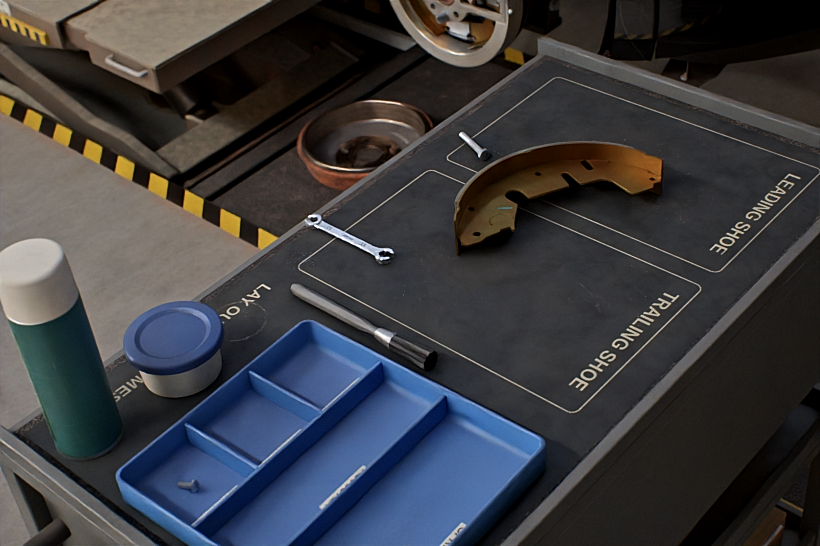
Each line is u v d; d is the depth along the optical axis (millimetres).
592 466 1133
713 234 1397
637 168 1458
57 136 3185
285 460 1174
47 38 3086
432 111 3163
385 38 3545
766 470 1651
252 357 1308
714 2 2154
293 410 1230
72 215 2917
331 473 1172
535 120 1601
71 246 2826
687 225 1413
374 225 1462
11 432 1260
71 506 1181
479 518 1081
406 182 1522
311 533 1101
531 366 1262
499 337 1299
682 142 1536
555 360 1266
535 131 1582
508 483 1104
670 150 1526
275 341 1323
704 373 1253
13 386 2490
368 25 3566
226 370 1296
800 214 1410
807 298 1425
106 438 1213
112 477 1196
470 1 2595
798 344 1462
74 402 1170
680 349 1263
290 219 2868
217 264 2731
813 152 1498
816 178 1458
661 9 2197
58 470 1185
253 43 3784
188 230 2835
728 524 1589
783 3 2161
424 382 1213
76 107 3316
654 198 1456
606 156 1471
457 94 3214
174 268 2734
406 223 1460
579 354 1269
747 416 1421
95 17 3049
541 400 1225
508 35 2571
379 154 3037
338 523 1126
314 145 3075
